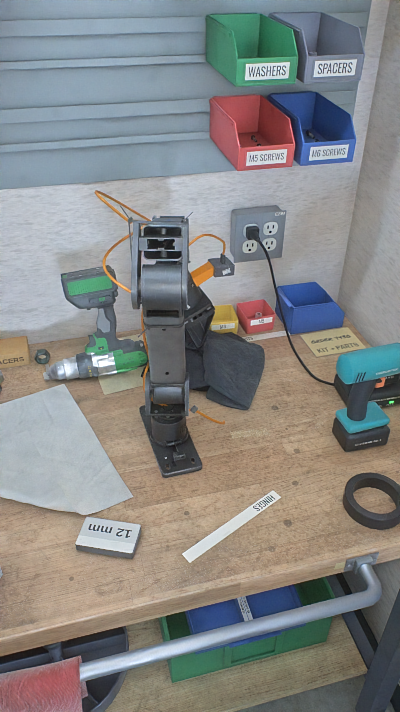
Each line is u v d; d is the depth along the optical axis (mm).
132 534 910
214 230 1323
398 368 988
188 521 953
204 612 1351
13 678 759
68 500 983
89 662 783
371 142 1266
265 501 986
